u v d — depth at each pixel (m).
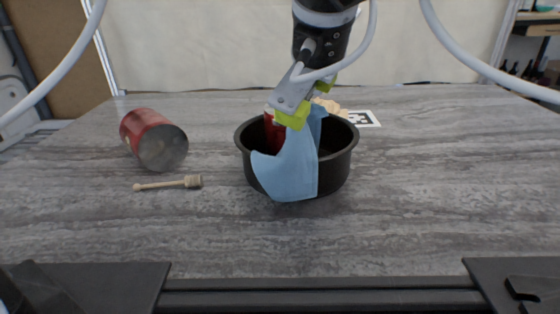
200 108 0.801
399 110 0.737
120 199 0.459
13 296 0.198
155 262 0.303
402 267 0.330
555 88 2.778
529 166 0.497
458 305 0.261
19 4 1.062
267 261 0.344
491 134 0.605
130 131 0.507
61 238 0.389
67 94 1.229
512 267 0.282
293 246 0.363
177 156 0.528
